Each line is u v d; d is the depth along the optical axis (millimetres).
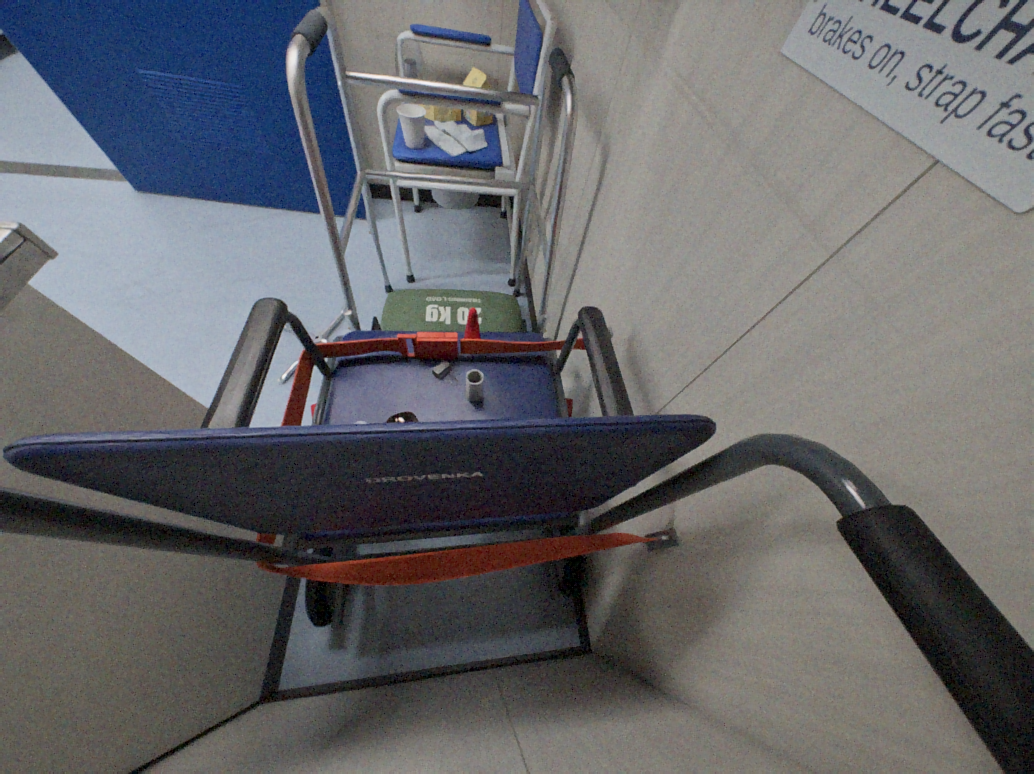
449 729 459
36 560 327
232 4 1026
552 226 775
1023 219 180
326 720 547
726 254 381
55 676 341
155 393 456
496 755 376
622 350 630
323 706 622
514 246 1350
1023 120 178
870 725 250
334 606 693
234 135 1323
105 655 389
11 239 312
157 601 456
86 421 372
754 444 227
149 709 442
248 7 1031
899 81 228
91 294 1213
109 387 397
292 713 601
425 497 312
